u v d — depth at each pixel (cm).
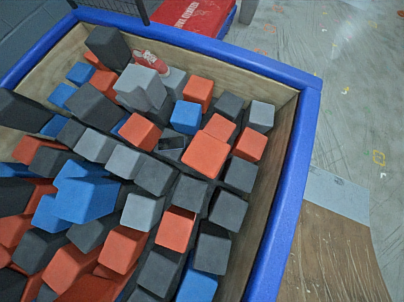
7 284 37.5
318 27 149.1
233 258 48.9
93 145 55.0
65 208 37.4
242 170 55.7
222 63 56.2
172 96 71.5
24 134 59.7
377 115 117.2
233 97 67.2
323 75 127.7
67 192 38.6
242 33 140.3
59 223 47.6
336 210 91.5
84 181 40.7
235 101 66.6
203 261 44.9
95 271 44.5
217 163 42.2
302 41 140.4
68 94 61.7
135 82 45.0
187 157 42.5
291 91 54.3
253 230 44.3
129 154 56.4
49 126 58.4
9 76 47.6
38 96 59.6
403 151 107.9
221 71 60.9
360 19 159.3
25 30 48.9
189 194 52.8
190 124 60.7
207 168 41.7
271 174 48.9
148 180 51.8
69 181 39.5
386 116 117.4
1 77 48.0
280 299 55.2
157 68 60.1
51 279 41.5
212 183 70.4
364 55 139.3
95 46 54.3
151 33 55.0
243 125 71.6
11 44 46.9
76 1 60.3
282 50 135.0
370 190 98.0
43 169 51.7
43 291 43.3
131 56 70.5
